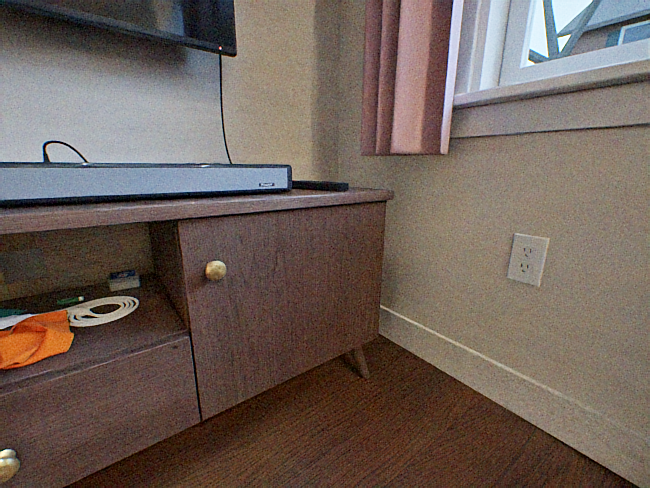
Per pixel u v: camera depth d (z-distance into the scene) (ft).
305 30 3.204
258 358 2.026
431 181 2.817
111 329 1.748
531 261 2.234
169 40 2.124
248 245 1.804
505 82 2.450
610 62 1.953
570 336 2.123
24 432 1.339
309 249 2.091
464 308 2.745
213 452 2.129
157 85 2.520
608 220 1.870
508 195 2.305
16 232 1.159
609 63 1.957
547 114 1.998
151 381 1.629
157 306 2.036
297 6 3.097
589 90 1.815
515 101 2.133
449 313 2.879
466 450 2.157
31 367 1.416
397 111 2.287
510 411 2.504
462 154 2.542
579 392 2.131
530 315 2.310
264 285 1.932
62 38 2.126
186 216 1.519
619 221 1.831
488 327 2.591
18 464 1.281
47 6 1.731
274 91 3.141
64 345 1.531
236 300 1.834
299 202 1.911
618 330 1.912
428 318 3.085
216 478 1.952
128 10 1.947
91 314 1.882
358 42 3.270
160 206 1.439
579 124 1.876
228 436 2.255
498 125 2.245
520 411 2.438
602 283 1.939
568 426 2.179
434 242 2.891
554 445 2.200
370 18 2.476
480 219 2.505
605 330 1.963
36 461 1.389
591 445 2.084
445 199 2.731
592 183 1.904
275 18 2.989
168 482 1.925
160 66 2.505
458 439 2.243
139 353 1.561
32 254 2.273
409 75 2.227
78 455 1.490
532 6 2.267
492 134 2.289
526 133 2.148
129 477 1.955
